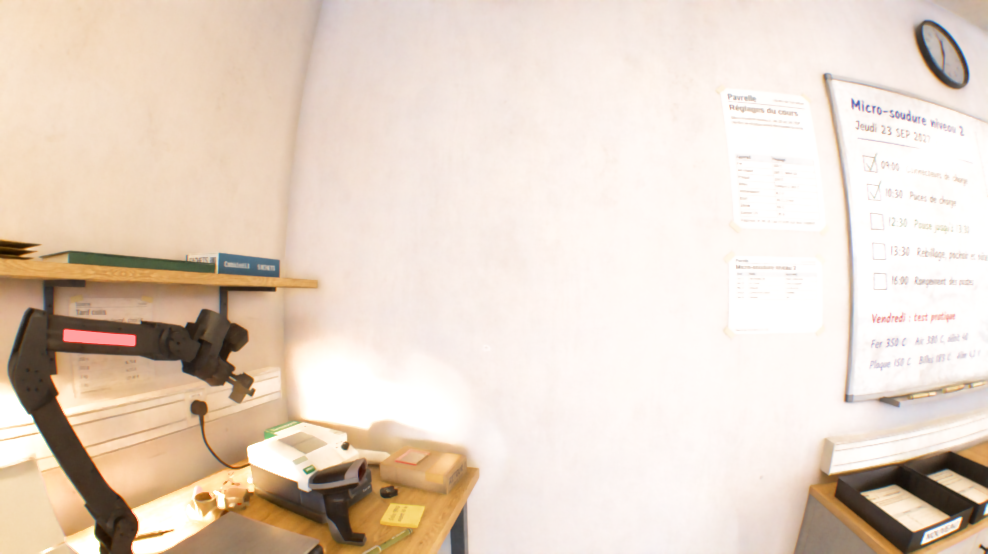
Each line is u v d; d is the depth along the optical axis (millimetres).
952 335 786
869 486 761
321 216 1138
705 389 944
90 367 506
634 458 968
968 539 409
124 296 603
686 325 959
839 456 821
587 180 1011
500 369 1033
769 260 923
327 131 1147
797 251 911
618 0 1007
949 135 790
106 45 459
